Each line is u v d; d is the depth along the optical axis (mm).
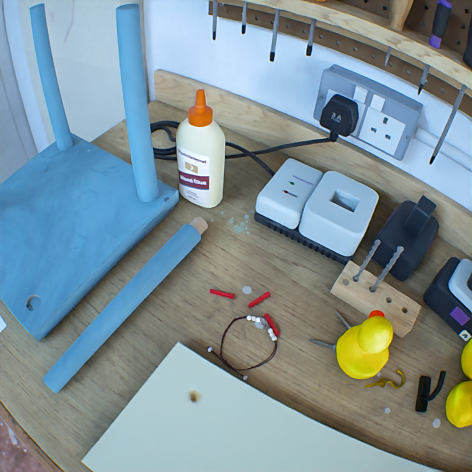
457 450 296
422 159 468
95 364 364
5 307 393
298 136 562
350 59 435
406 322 389
